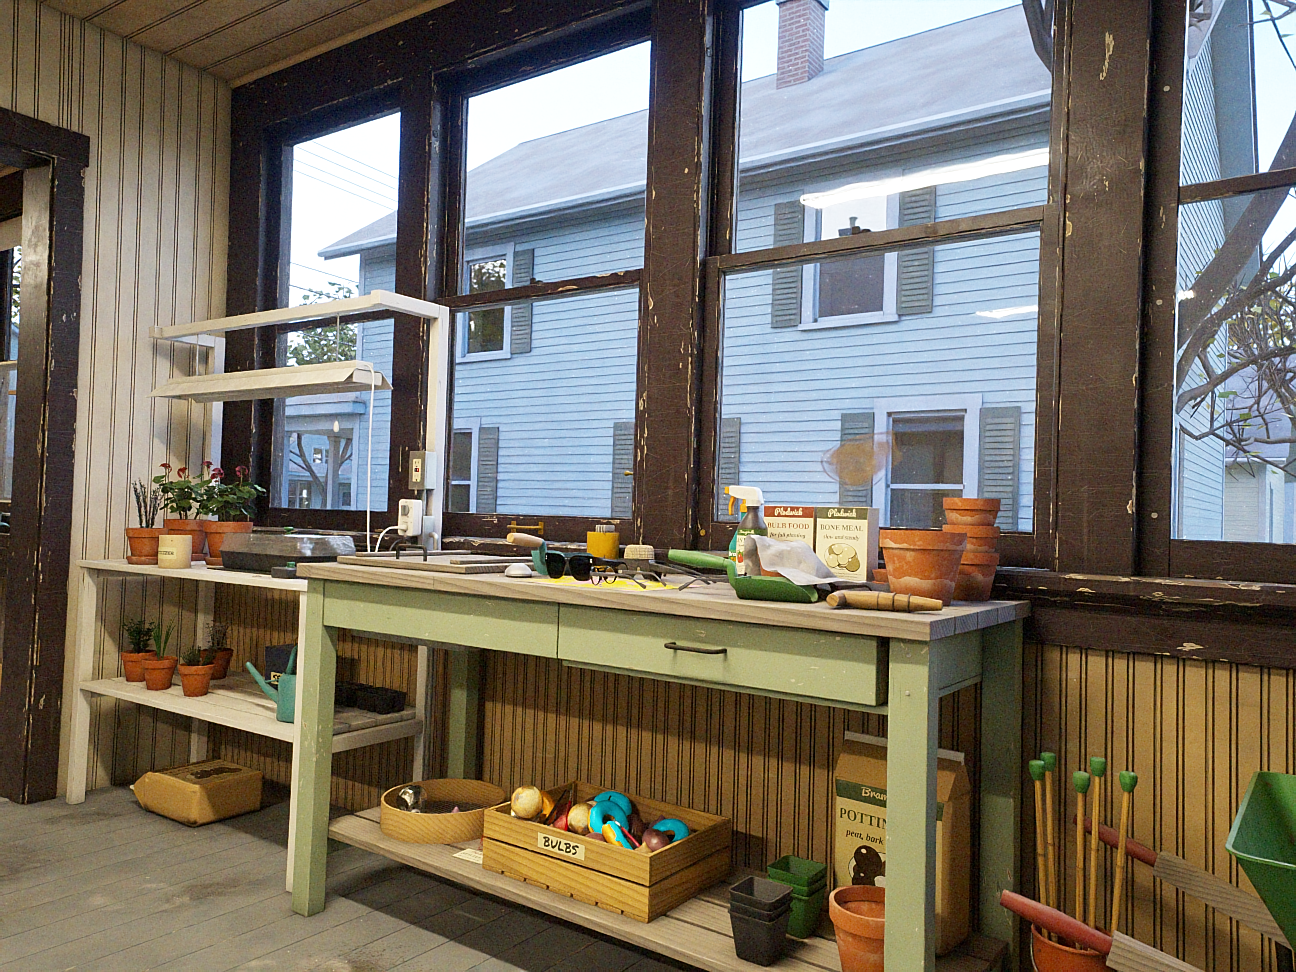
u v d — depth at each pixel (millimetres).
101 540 3394
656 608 1778
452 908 2447
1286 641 1720
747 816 2347
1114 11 1941
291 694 2688
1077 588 1878
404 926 2338
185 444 3630
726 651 1721
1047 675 1961
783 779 2294
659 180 2572
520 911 2439
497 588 2015
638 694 2549
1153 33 1946
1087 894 1907
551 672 2728
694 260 2504
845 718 2209
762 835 2323
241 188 3721
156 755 3561
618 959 2196
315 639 2404
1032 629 1963
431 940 2266
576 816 2145
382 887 2570
